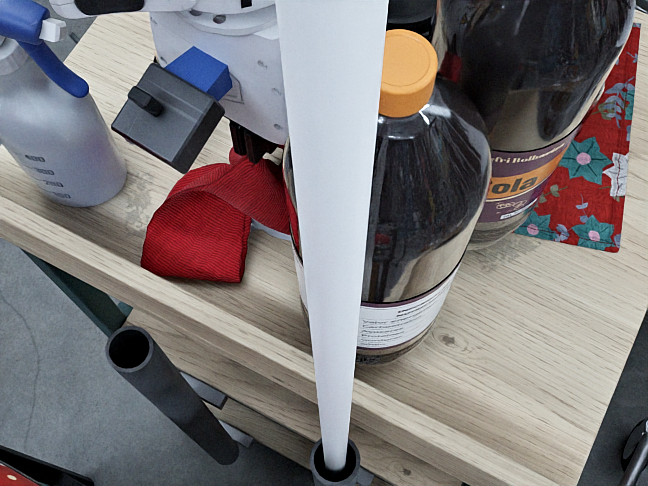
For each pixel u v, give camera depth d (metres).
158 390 0.788
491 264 0.653
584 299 0.641
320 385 0.377
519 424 0.606
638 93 0.708
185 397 0.875
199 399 0.961
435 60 0.326
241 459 1.438
